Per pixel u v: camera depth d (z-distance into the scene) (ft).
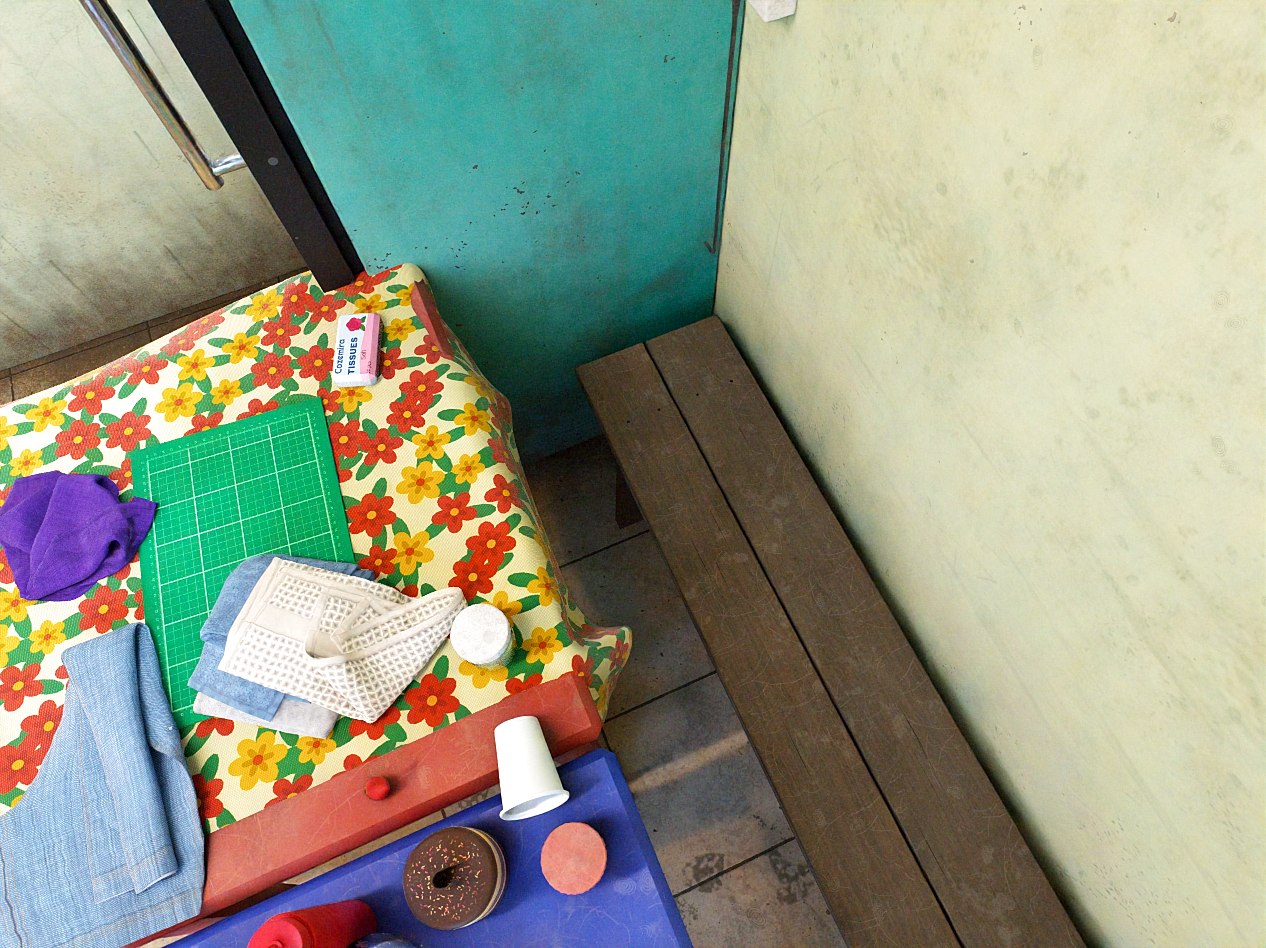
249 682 2.796
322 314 3.550
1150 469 2.152
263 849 2.658
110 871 2.615
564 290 4.275
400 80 2.885
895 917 3.396
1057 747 3.160
